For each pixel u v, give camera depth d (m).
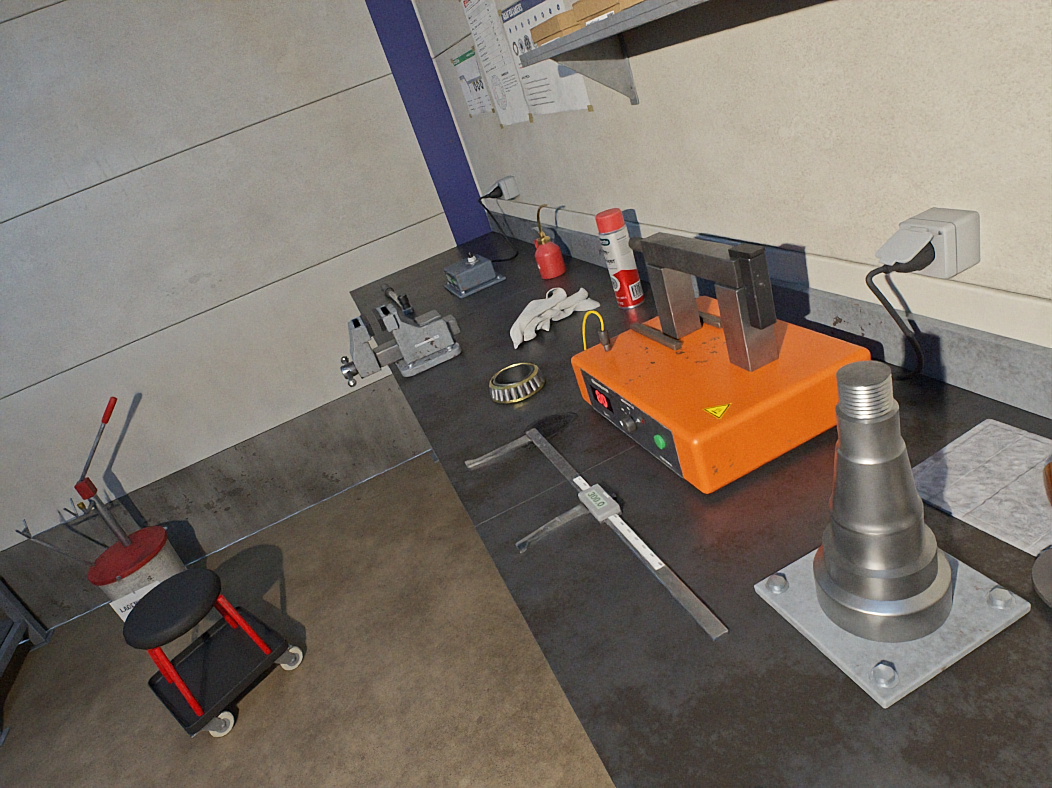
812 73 0.919
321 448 3.025
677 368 0.997
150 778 1.925
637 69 1.327
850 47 0.840
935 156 0.797
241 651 2.142
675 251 0.972
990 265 0.791
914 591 0.573
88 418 2.653
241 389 2.817
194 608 1.898
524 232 2.463
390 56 2.570
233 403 2.825
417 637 2.096
